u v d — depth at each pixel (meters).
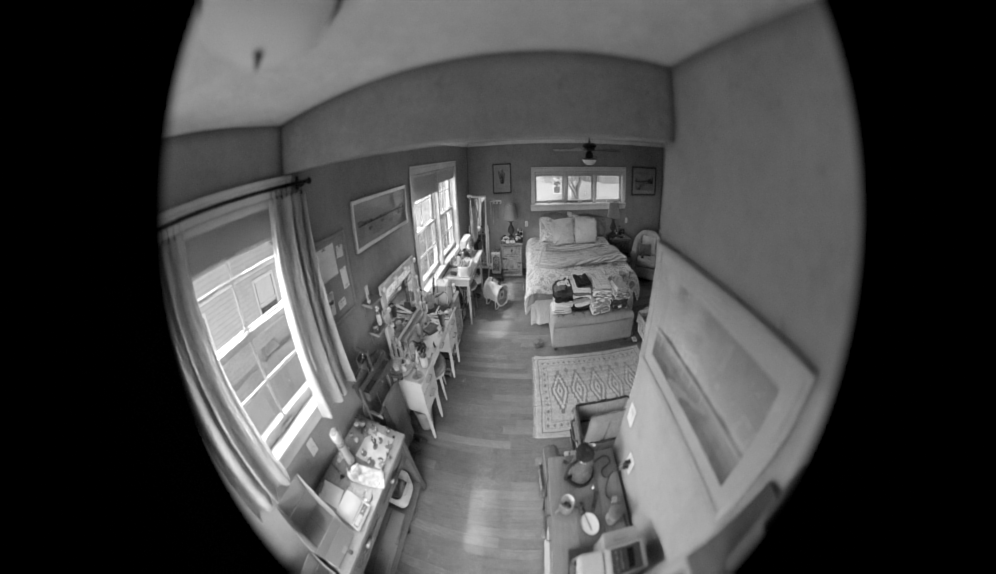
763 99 0.261
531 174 5.393
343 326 1.351
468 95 0.737
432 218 3.615
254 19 0.104
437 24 0.485
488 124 0.749
